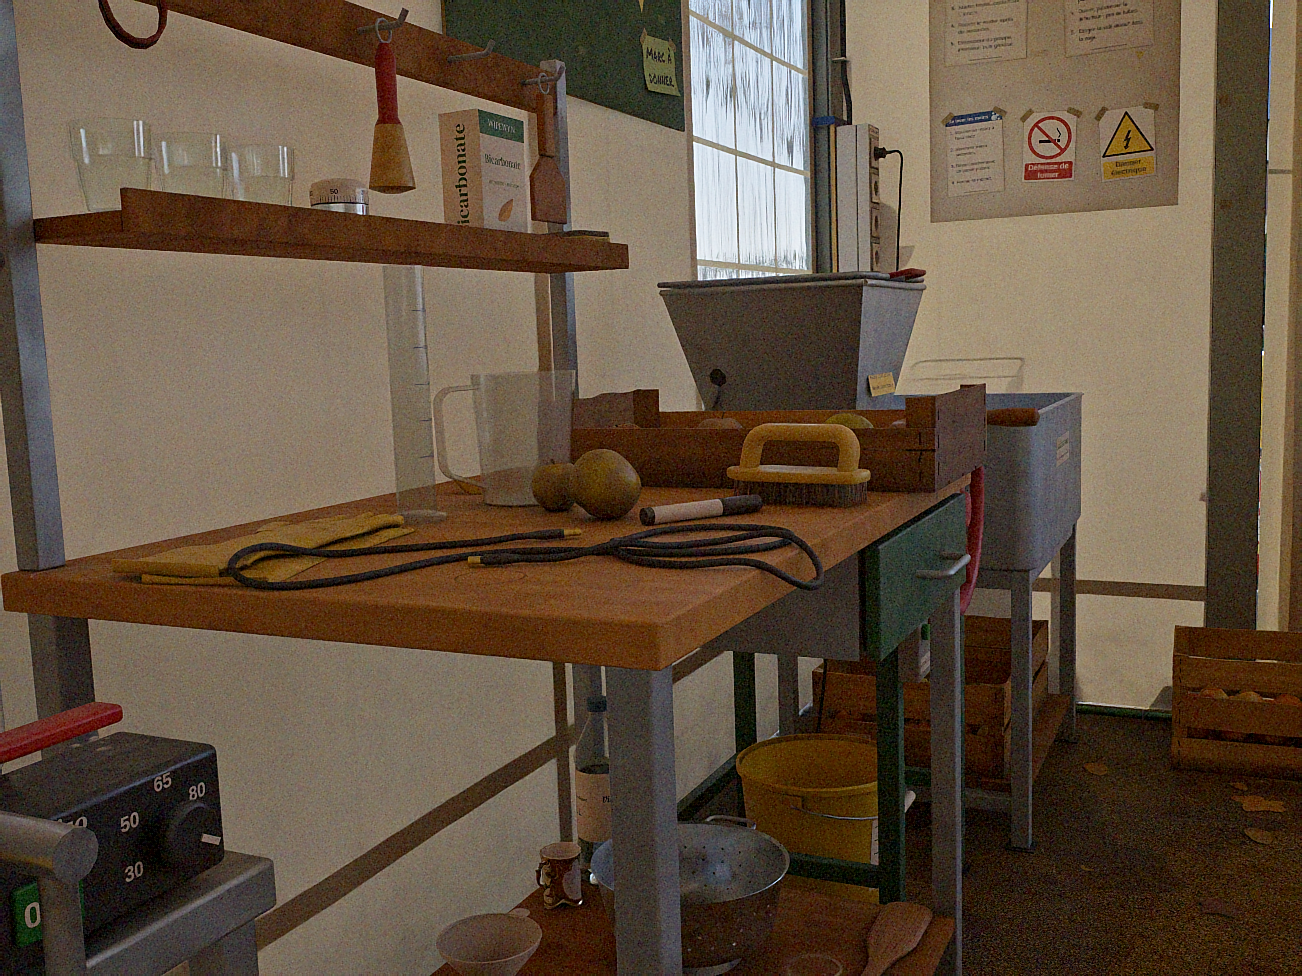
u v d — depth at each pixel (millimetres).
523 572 979
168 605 977
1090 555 3337
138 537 1354
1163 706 3296
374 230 1288
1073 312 3278
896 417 1666
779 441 1429
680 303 2023
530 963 1634
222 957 745
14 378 1044
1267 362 3074
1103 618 3342
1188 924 2130
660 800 830
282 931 1564
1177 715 2846
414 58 1524
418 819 1831
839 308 1918
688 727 2713
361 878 1706
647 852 831
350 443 1673
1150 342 3202
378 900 1747
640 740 822
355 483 1684
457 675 1921
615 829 839
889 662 1887
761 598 961
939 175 3358
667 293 2017
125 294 1332
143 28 1347
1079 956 2036
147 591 985
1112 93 3149
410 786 1814
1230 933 2093
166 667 1392
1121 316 3225
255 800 1519
